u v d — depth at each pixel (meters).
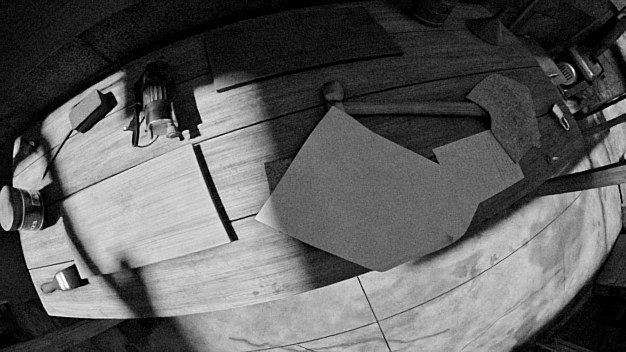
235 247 0.328
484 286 1.021
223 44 0.392
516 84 0.386
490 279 1.028
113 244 0.313
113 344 0.928
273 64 0.378
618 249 0.848
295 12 0.429
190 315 1.018
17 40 0.154
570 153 0.353
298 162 0.321
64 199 0.344
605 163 1.164
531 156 0.352
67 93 0.388
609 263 0.859
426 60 0.397
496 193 0.337
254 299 0.310
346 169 0.348
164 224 0.322
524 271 1.021
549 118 0.372
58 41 0.231
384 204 0.338
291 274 0.319
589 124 1.257
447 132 0.363
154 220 0.323
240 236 0.332
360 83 0.383
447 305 1.008
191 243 0.316
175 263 0.322
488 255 1.064
